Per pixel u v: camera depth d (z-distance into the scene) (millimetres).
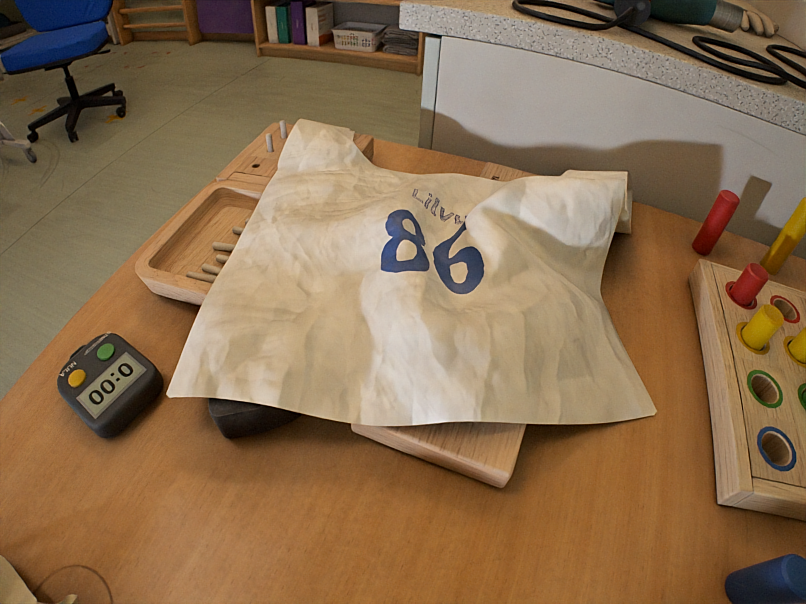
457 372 252
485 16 414
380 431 258
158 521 231
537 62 431
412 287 286
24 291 1327
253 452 266
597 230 332
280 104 2296
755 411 259
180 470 254
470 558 228
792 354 293
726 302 329
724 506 242
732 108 380
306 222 355
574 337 292
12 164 1939
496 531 239
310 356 270
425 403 249
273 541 230
